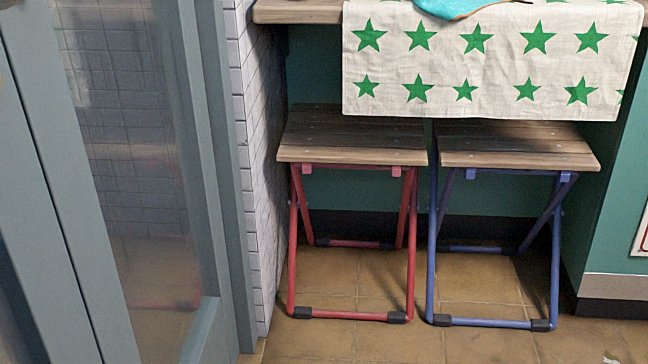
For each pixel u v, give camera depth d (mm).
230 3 942
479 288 1468
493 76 1011
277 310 1416
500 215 1554
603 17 943
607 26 949
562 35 963
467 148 1183
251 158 1108
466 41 982
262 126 1206
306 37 1347
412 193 1360
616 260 1235
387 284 1487
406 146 1195
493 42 980
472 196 1531
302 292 1468
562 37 964
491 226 1606
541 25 957
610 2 966
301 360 1286
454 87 1026
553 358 1278
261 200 1223
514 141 1204
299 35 1346
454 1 971
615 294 1281
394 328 1360
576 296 1368
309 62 1378
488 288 1468
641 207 1162
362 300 1440
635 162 1111
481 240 1631
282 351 1309
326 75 1392
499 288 1467
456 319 1355
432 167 1357
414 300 1437
